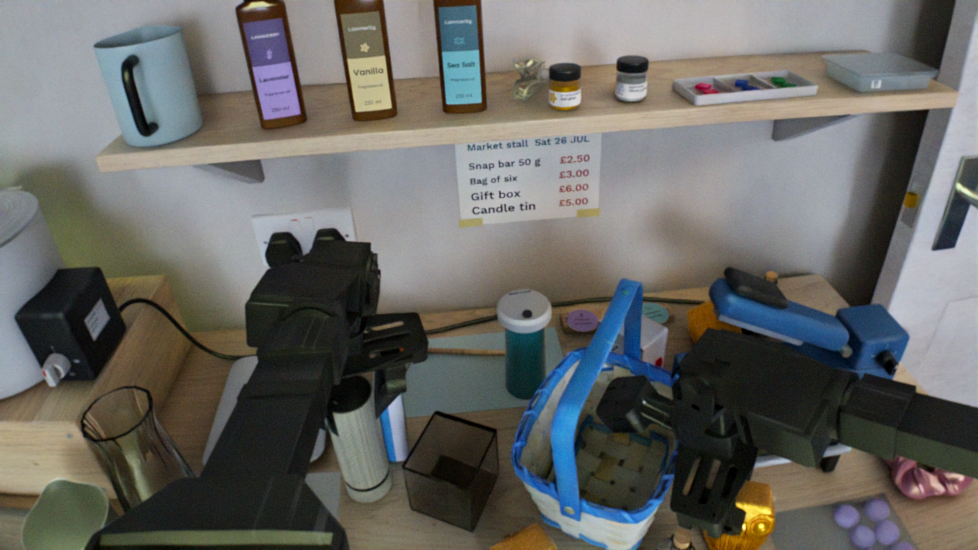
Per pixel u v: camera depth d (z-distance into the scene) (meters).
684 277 0.943
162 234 0.826
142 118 0.528
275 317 0.366
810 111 0.619
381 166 0.807
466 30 0.583
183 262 0.850
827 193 0.893
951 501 0.557
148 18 0.689
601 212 0.872
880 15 0.767
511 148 0.808
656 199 0.870
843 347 0.688
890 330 0.682
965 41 0.641
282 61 0.585
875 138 0.856
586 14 0.736
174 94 0.579
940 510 0.550
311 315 0.357
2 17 0.667
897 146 0.866
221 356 0.819
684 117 0.609
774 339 0.812
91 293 0.615
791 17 0.759
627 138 0.820
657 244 0.908
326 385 0.314
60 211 0.794
